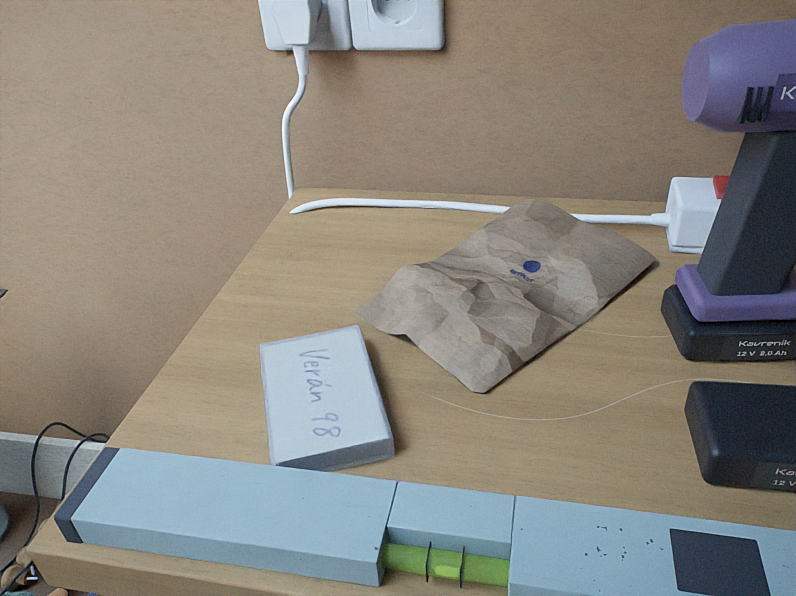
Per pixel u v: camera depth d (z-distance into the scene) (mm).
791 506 346
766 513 344
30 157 774
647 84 587
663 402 410
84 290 883
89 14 657
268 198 739
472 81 617
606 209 609
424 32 592
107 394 1002
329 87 649
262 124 687
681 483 361
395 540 331
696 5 545
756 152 374
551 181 658
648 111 600
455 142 655
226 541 324
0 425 1107
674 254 542
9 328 959
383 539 320
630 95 595
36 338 960
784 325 421
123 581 351
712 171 620
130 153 742
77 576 358
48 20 670
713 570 296
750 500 350
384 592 321
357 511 333
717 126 357
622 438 389
